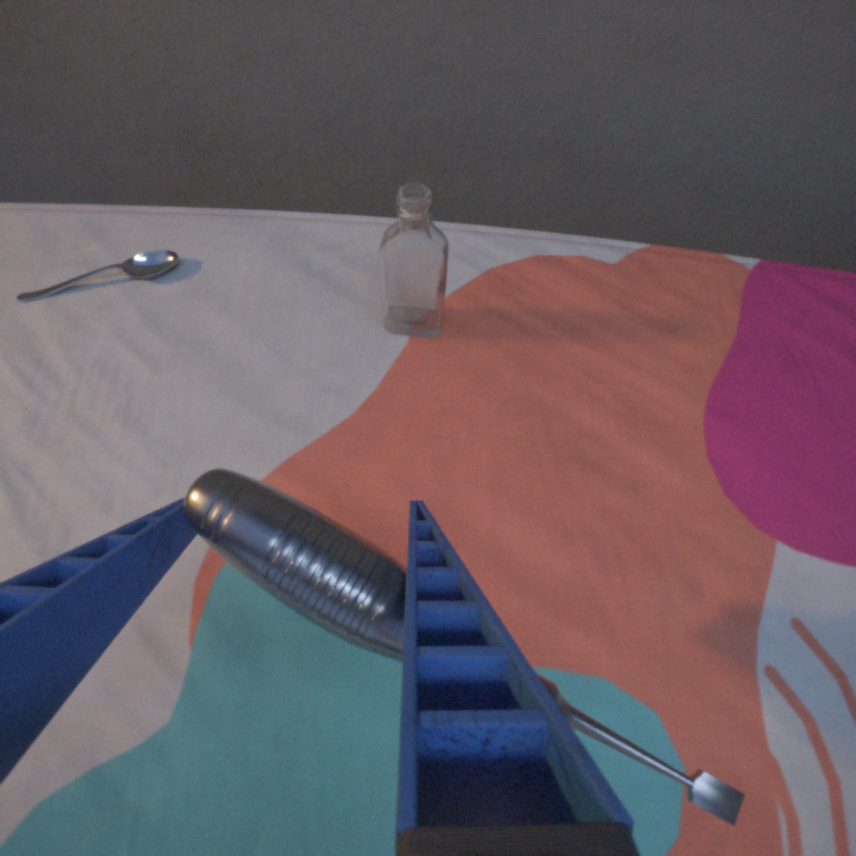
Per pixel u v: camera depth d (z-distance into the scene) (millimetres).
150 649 240
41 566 97
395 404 310
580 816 51
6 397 310
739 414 310
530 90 453
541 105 465
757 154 471
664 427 304
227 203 628
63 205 402
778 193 506
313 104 493
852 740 221
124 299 350
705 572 262
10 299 351
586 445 298
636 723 227
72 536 267
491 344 333
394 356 327
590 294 356
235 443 296
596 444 298
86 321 340
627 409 310
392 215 618
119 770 214
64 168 597
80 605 93
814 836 202
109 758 216
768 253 580
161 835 202
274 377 318
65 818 204
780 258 584
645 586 258
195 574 259
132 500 278
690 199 533
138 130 539
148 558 120
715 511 278
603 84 437
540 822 62
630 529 273
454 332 337
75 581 92
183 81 481
